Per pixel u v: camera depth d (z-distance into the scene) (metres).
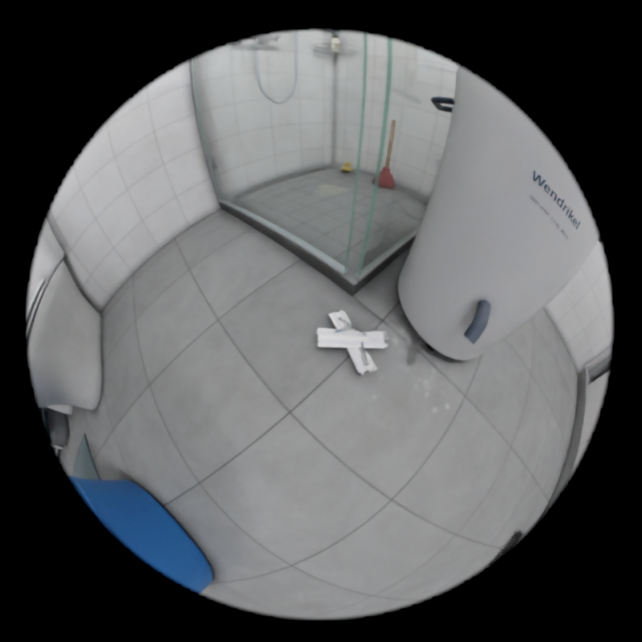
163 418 0.316
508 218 0.111
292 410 0.351
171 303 0.485
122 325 0.446
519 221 0.099
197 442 0.301
